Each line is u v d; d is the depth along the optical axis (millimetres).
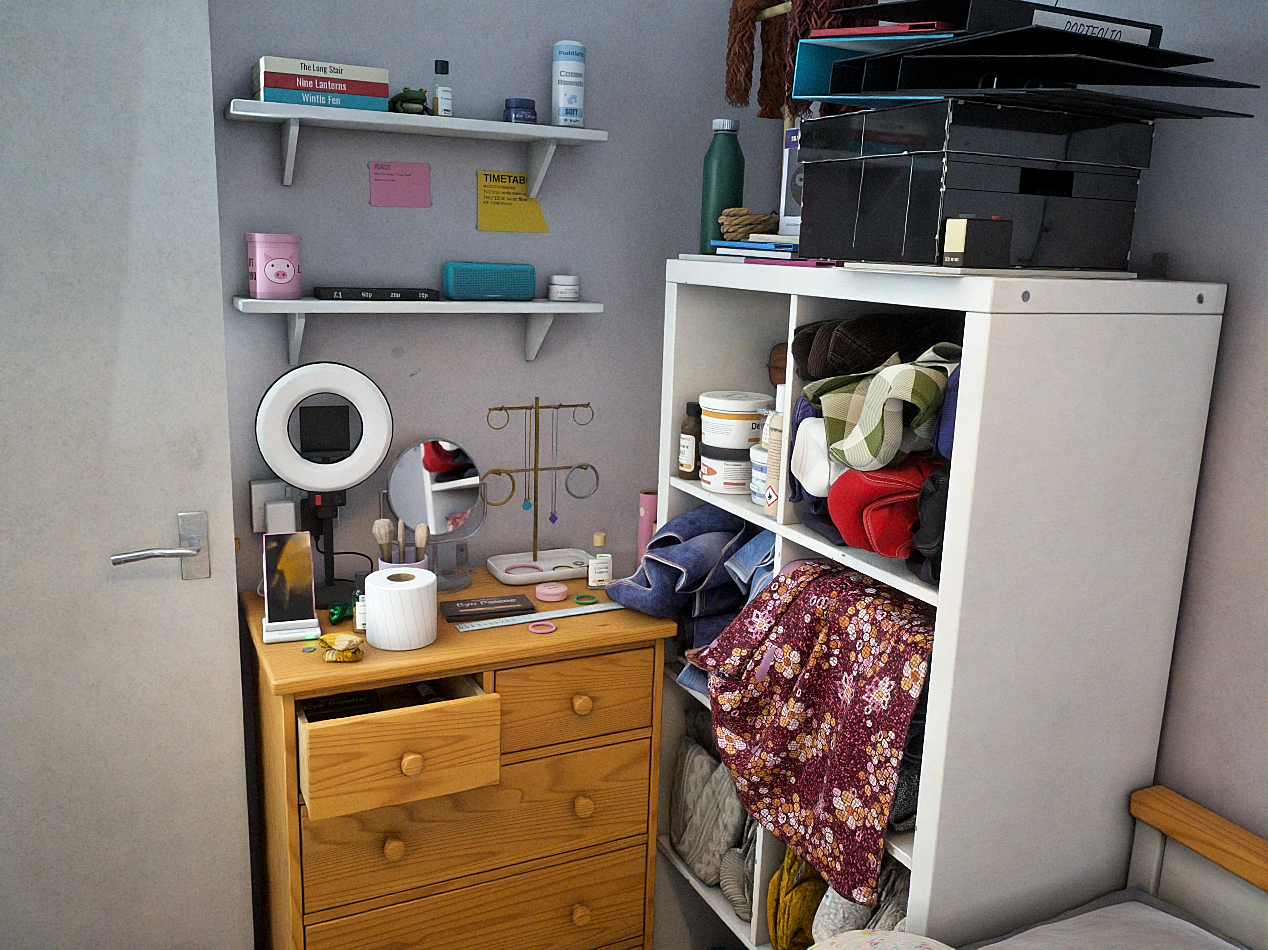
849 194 1385
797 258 1517
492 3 1853
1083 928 1288
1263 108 1275
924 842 1299
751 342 1869
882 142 1309
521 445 2049
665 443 1851
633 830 1828
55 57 1466
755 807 1571
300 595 1662
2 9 1431
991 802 1311
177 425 1629
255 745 1905
